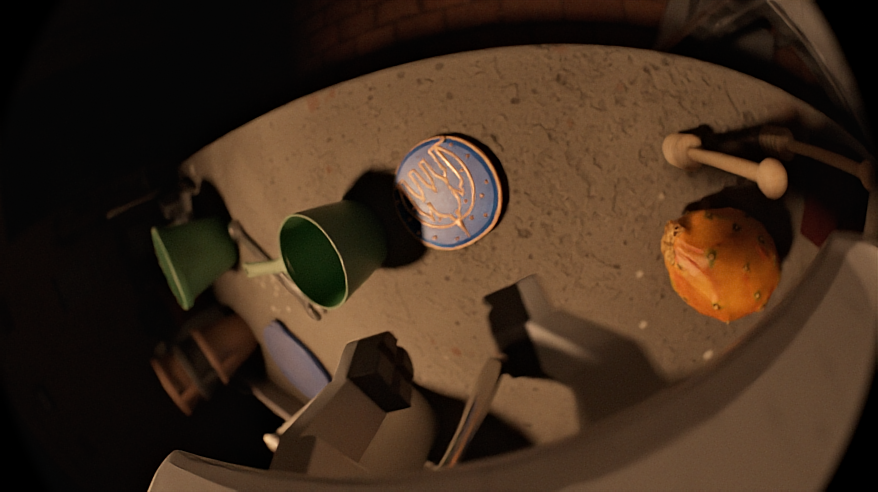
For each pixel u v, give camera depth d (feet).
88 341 2.705
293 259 0.787
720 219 0.313
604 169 0.496
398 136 0.672
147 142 7.857
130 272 3.812
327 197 0.867
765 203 0.312
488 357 0.840
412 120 0.638
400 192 0.706
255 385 2.041
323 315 1.168
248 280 1.448
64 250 2.183
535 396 0.824
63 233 2.130
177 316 1.983
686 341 0.524
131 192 3.852
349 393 0.211
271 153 0.915
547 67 0.460
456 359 0.906
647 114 0.406
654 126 0.408
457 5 2.452
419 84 0.591
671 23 1.273
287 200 0.971
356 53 3.232
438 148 0.612
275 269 0.816
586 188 0.529
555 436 0.866
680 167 0.383
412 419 0.977
